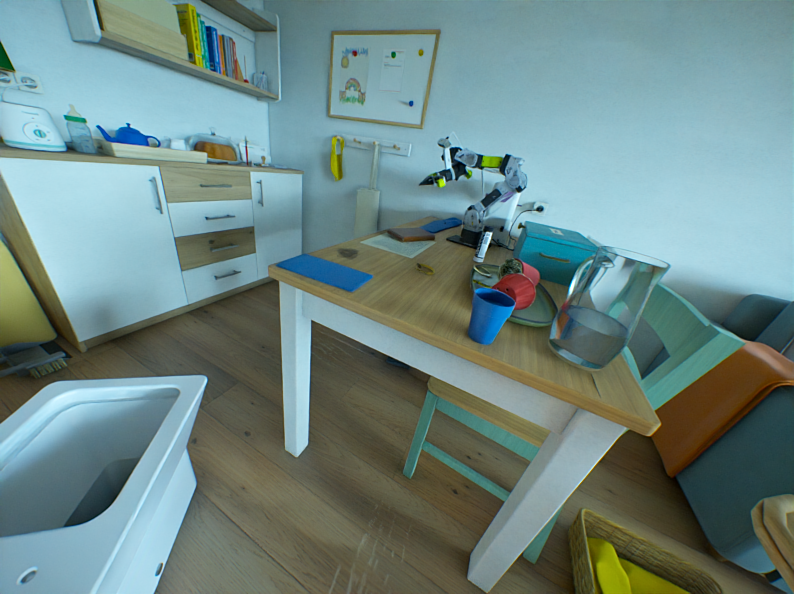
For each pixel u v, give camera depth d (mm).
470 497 925
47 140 927
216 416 1039
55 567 395
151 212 1250
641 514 966
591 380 439
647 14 1063
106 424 681
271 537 748
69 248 1051
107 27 1086
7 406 948
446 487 941
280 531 762
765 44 966
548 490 515
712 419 952
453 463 827
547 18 1191
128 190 1152
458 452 1067
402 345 581
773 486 749
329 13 1589
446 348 486
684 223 1217
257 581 669
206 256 1551
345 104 1718
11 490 523
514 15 1235
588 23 1141
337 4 1553
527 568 777
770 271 1148
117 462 693
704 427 969
